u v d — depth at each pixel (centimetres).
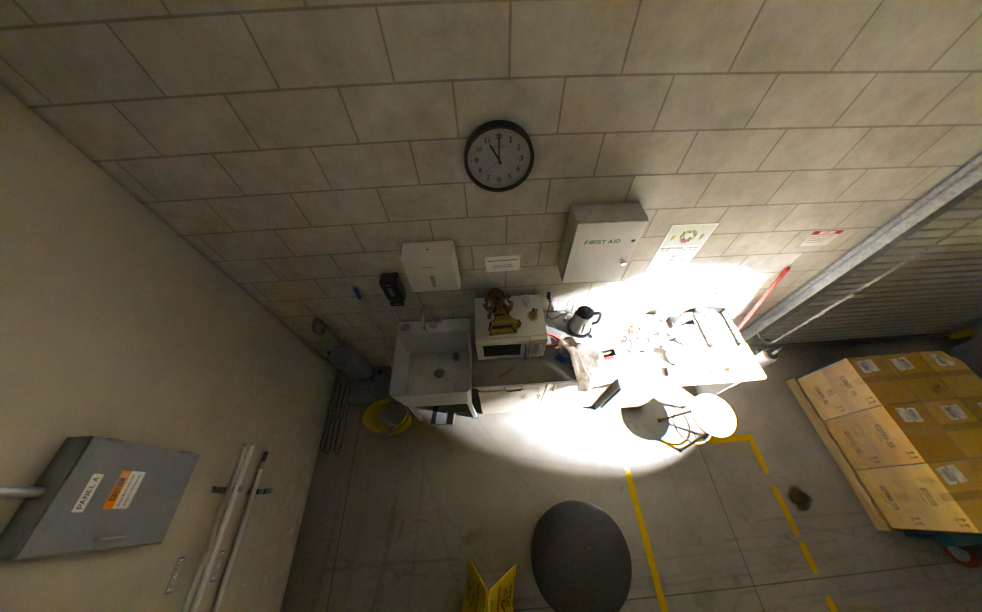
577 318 204.9
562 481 242.9
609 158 130.7
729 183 144.9
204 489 154.0
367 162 125.2
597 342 215.1
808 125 122.6
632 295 222.6
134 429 125.0
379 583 207.7
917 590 199.5
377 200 141.0
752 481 240.0
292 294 195.5
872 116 120.6
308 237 156.6
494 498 236.8
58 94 96.5
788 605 197.3
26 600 91.8
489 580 208.2
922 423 206.5
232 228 148.1
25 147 97.8
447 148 122.7
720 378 212.6
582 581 155.0
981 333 304.2
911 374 227.4
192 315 154.2
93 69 92.0
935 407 212.7
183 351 148.3
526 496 237.3
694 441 235.9
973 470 189.0
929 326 292.3
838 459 243.8
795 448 253.3
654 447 256.2
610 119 116.9
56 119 102.5
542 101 110.1
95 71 92.4
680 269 199.5
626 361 221.3
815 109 117.2
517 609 199.3
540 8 88.4
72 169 109.6
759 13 91.7
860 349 305.8
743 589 202.6
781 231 175.1
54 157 104.8
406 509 233.1
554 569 158.5
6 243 92.8
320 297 200.2
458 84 103.8
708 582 205.2
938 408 212.2
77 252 110.1
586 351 203.3
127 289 125.7
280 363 218.8
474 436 263.8
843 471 240.4
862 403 226.7
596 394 239.1
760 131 123.8
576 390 226.5
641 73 104.1
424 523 227.8
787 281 220.1
